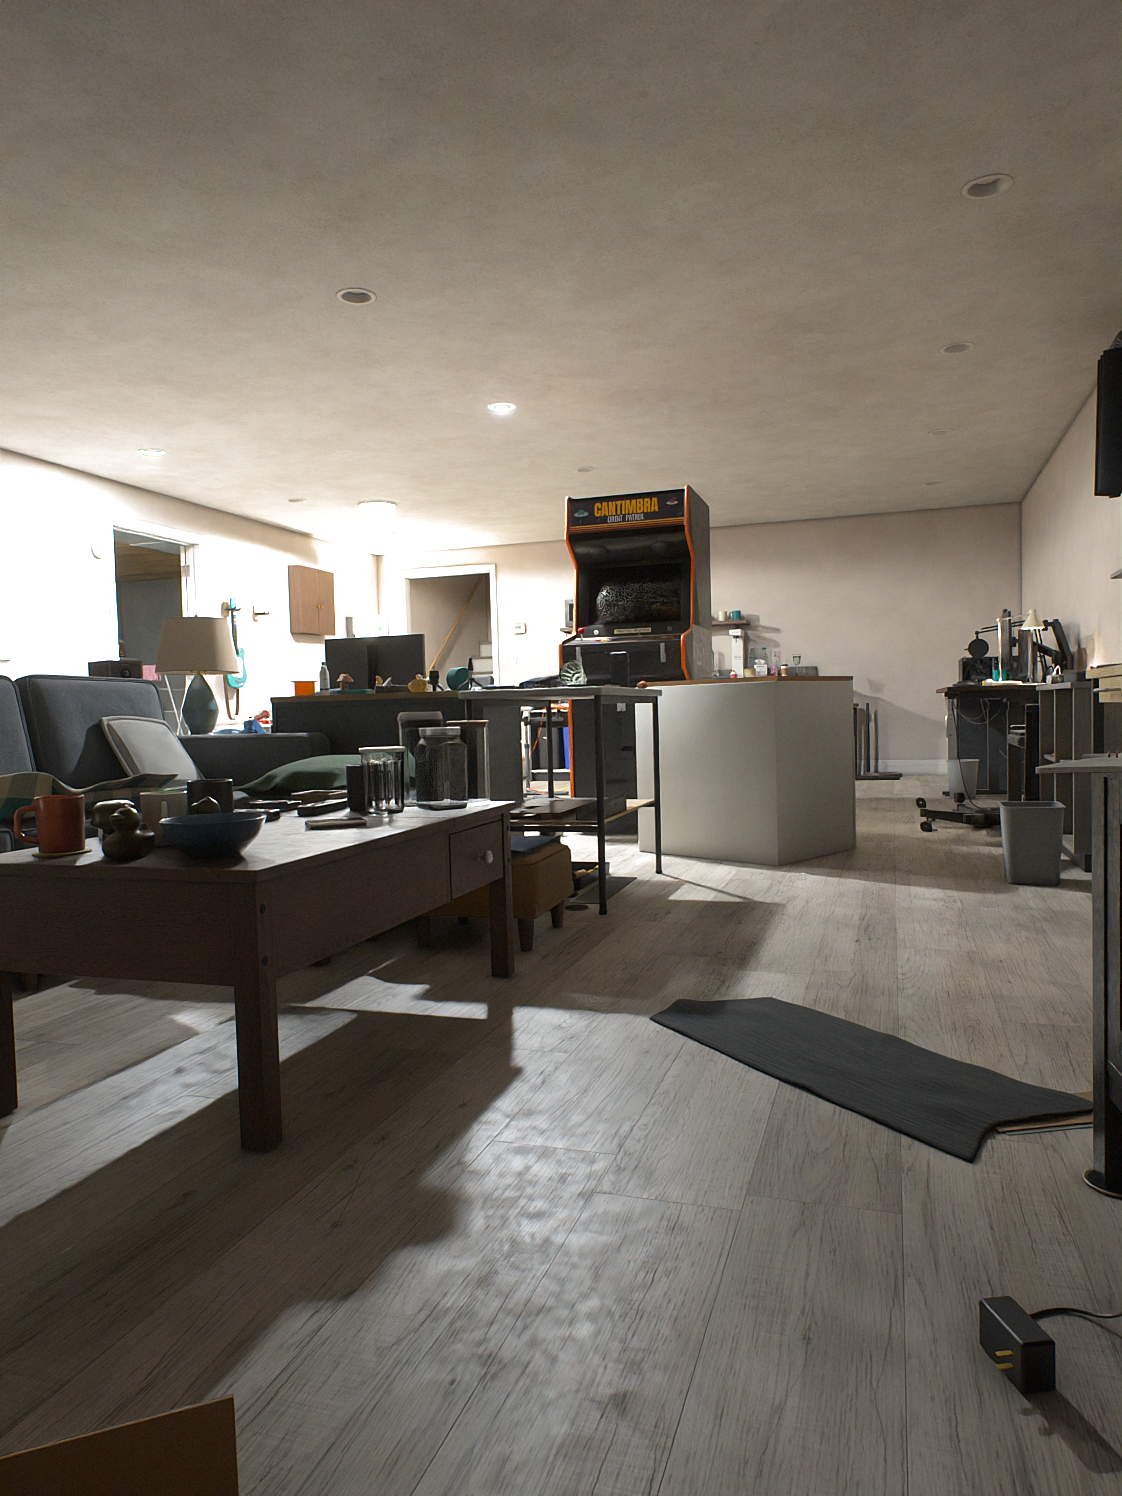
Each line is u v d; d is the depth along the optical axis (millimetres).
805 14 2481
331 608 9534
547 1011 2243
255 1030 1542
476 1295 1158
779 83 2752
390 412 5637
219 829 1612
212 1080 1872
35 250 3603
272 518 8530
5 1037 1732
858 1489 858
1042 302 4328
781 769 4183
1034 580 7962
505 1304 1139
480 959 2733
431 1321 1111
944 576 8921
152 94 2726
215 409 5497
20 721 3226
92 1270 1234
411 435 6112
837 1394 976
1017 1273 1173
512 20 2473
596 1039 2044
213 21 2448
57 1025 2241
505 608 10214
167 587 12180
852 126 2967
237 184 3194
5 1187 1462
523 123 2906
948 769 6794
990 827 5220
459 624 11925
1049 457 7127
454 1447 920
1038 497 7701
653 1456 902
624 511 5271
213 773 3853
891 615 9076
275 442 6186
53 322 4251
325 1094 1787
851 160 3153
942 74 2734
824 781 4420
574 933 3020
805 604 9302
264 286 3952
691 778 4473
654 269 3894
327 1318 1122
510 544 10160
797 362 4998
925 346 4824
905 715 9086
